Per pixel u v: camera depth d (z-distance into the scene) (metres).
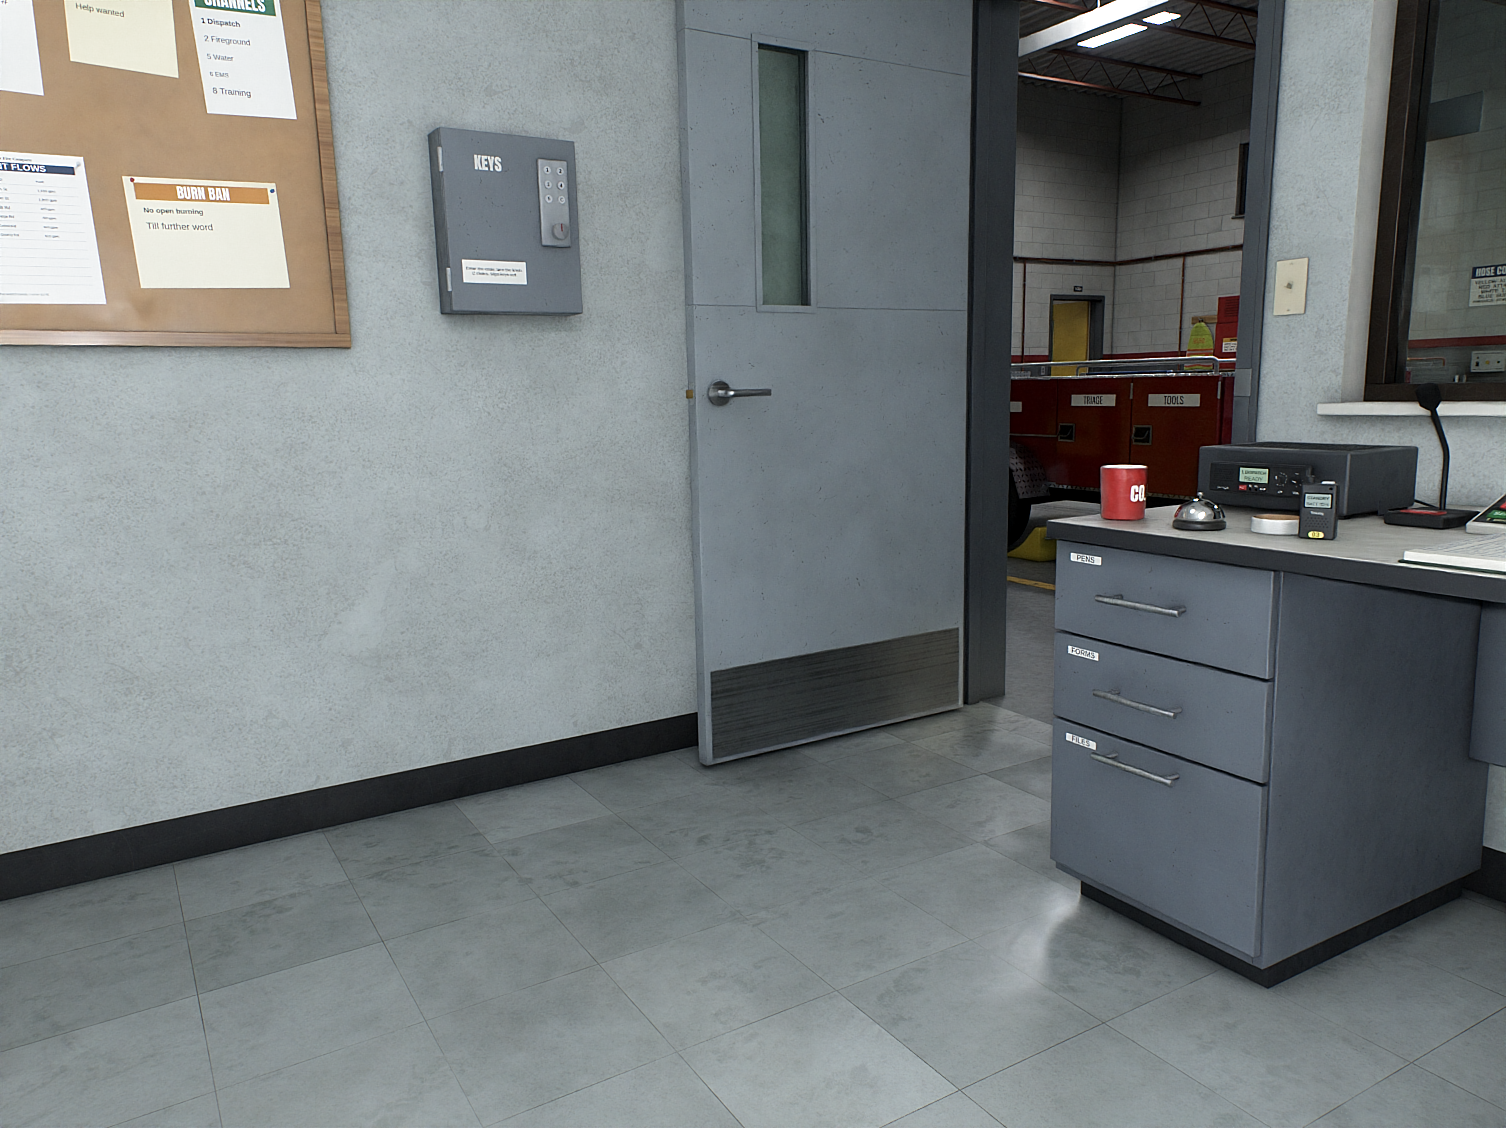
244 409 2.366
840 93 2.838
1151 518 2.003
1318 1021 1.739
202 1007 1.843
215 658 2.399
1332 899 1.860
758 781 2.799
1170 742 1.854
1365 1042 1.686
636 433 2.861
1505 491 2.037
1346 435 2.274
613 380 2.808
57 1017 1.831
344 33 2.379
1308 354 2.325
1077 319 16.121
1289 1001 1.793
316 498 2.465
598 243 2.740
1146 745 1.915
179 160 2.238
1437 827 2.017
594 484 2.817
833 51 2.810
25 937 2.102
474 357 2.612
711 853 2.378
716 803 2.659
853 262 2.927
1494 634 1.985
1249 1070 1.620
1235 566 1.715
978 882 2.219
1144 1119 1.517
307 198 2.369
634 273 2.801
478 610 2.696
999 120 3.195
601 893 2.204
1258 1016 1.753
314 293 2.399
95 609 2.270
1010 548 6.515
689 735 3.067
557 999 1.832
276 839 2.513
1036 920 2.062
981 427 3.295
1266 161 2.354
